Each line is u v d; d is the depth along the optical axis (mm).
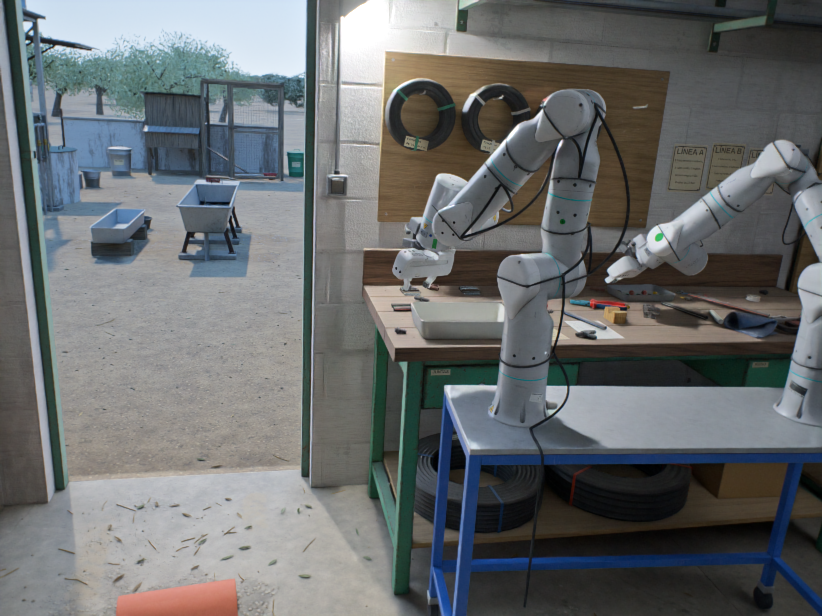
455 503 2234
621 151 2623
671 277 2803
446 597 1926
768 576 2213
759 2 2579
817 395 1780
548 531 2282
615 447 1610
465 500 1604
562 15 2448
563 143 1561
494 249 2660
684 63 2591
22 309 2377
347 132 2420
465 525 1623
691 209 2056
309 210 2562
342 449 2783
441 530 2021
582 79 2510
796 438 1712
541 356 1657
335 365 2670
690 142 2691
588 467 2457
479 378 2048
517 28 2431
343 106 2391
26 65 2280
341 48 2316
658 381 2991
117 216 7404
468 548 1643
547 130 1479
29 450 2529
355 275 2579
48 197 8672
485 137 2427
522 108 2428
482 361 2034
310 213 2566
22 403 2472
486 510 2225
